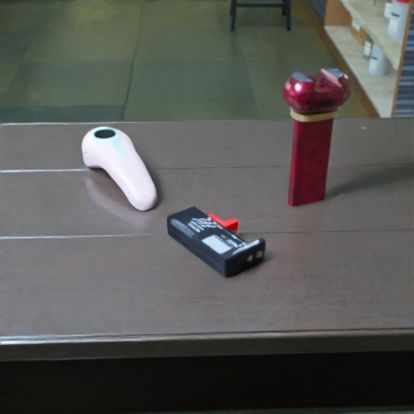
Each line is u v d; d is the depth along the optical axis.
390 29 2.682
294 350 0.621
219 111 2.918
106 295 0.662
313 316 0.635
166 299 0.656
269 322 0.627
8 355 0.611
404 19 2.625
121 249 0.730
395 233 0.757
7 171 0.884
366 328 0.621
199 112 2.909
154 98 3.046
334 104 0.725
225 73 3.327
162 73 3.327
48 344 0.606
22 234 0.755
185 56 3.549
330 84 0.732
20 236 0.752
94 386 0.798
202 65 3.428
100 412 0.764
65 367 0.825
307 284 0.677
